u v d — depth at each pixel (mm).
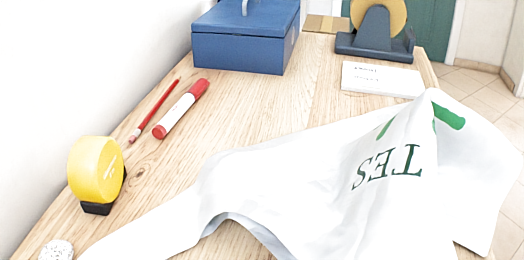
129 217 320
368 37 605
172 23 589
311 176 329
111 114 451
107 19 409
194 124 451
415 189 215
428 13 2511
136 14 473
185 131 438
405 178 224
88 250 275
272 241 256
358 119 450
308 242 242
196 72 576
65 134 362
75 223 308
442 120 289
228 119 460
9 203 278
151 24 520
